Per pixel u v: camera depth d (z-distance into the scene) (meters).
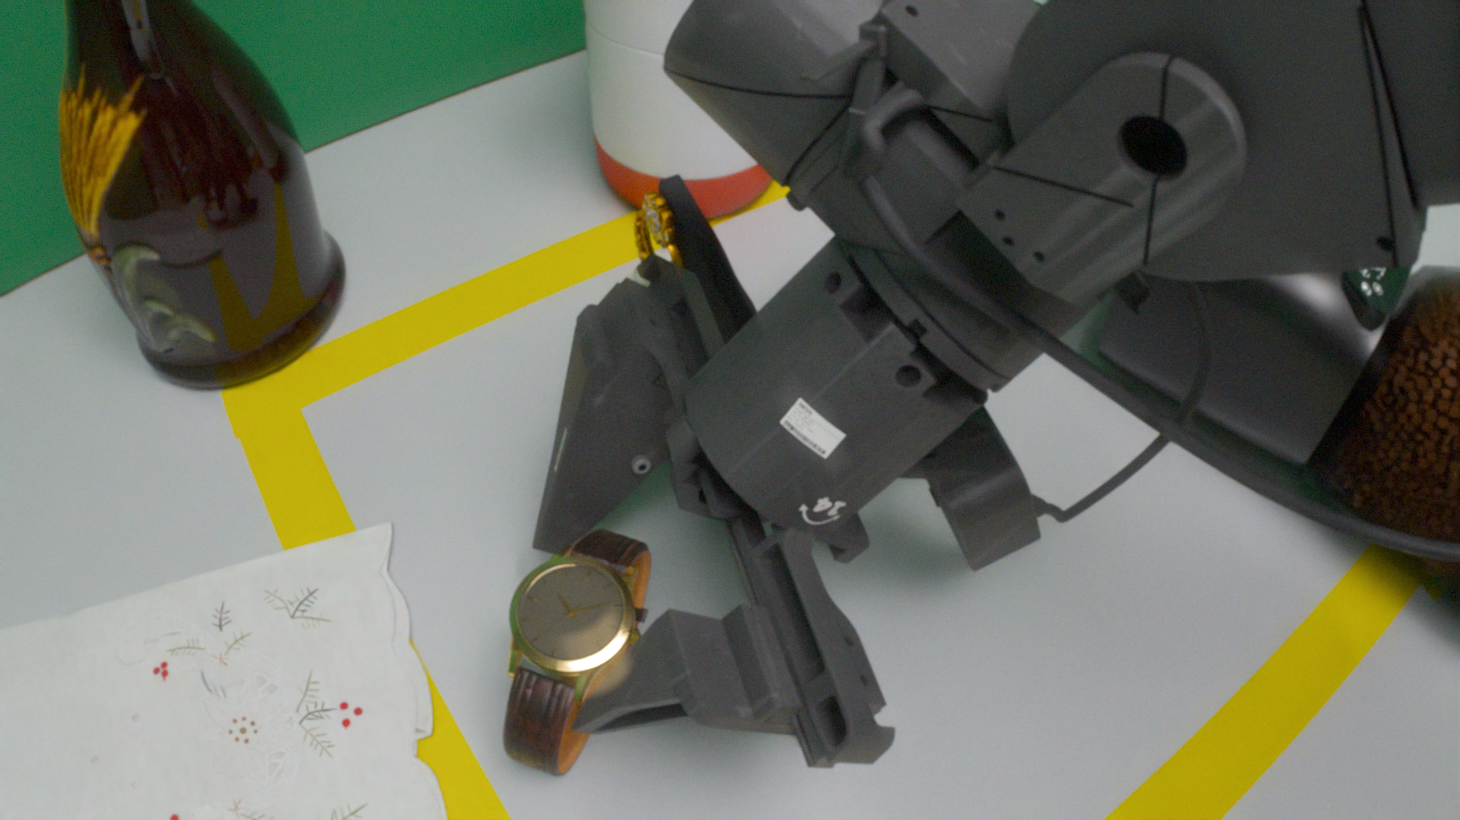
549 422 0.412
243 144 0.351
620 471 0.317
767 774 0.322
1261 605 0.363
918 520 0.387
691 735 0.330
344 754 0.310
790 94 0.203
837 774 0.322
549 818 0.309
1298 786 0.314
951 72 0.184
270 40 0.464
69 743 0.300
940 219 0.204
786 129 0.209
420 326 0.443
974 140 0.189
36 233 0.446
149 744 0.304
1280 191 0.144
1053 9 0.151
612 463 0.313
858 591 0.367
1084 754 0.326
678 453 0.250
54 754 0.297
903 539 0.381
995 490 0.280
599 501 0.322
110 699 0.313
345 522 0.377
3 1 0.355
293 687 0.324
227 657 0.329
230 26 0.444
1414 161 0.127
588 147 0.529
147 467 0.389
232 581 0.348
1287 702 0.336
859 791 0.318
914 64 0.186
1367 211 0.135
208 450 0.396
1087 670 0.347
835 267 0.228
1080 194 0.164
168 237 0.345
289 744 0.310
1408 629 0.354
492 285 0.461
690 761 0.324
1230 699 0.338
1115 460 0.408
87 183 0.325
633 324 0.290
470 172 0.514
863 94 0.193
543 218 0.492
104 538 0.365
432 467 0.395
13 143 0.405
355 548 0.360
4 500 0.373
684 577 0.369
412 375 0.425
